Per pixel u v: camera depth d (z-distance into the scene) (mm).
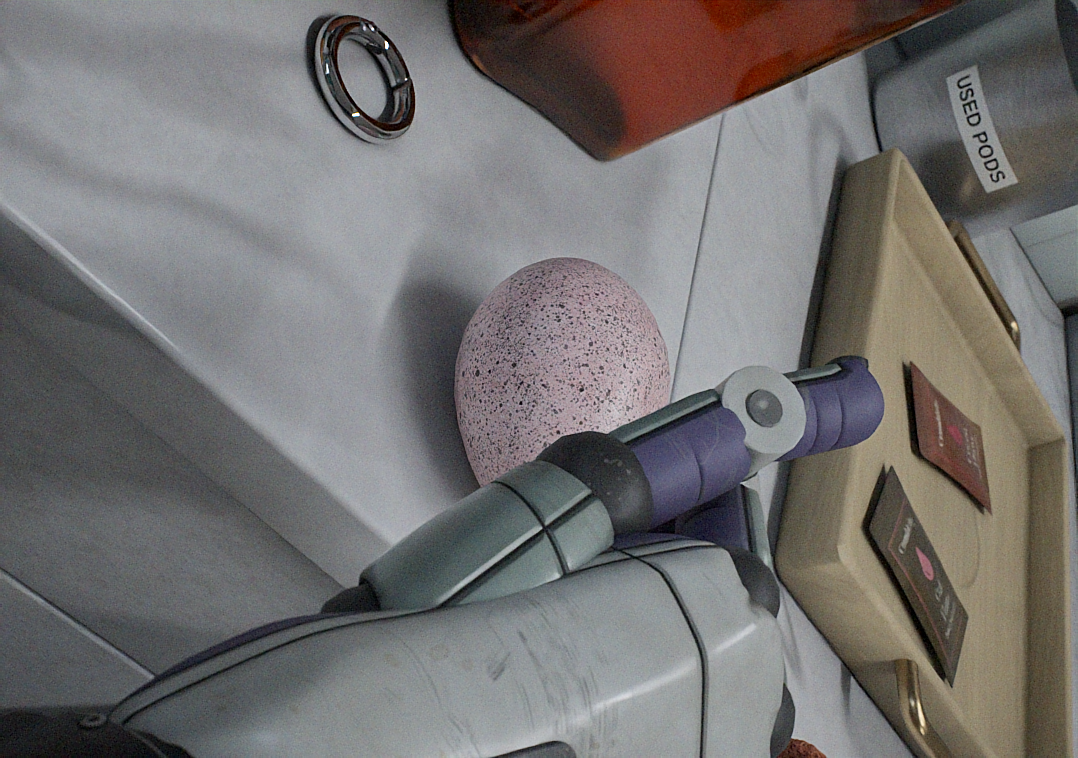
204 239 325
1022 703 658
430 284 390
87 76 310
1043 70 692
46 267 294
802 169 646
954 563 641
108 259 300
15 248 291
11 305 306
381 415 357
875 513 572
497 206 429
